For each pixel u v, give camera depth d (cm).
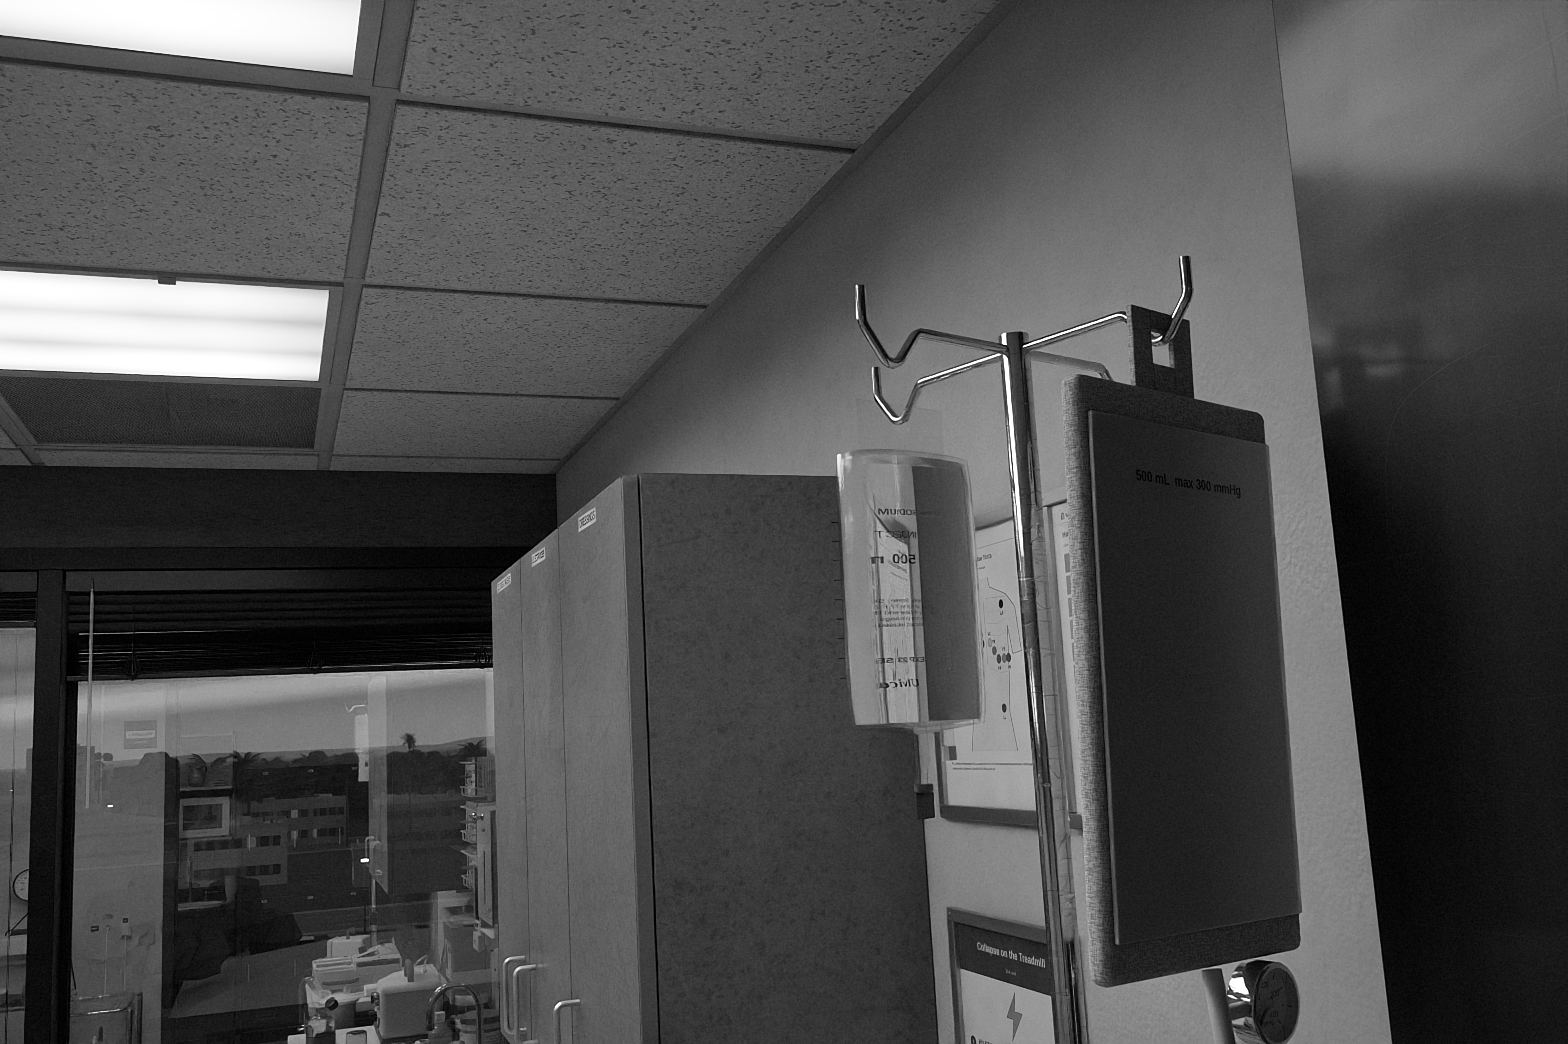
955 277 144.4
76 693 315.8
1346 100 68.6
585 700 161.7
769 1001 141.7
